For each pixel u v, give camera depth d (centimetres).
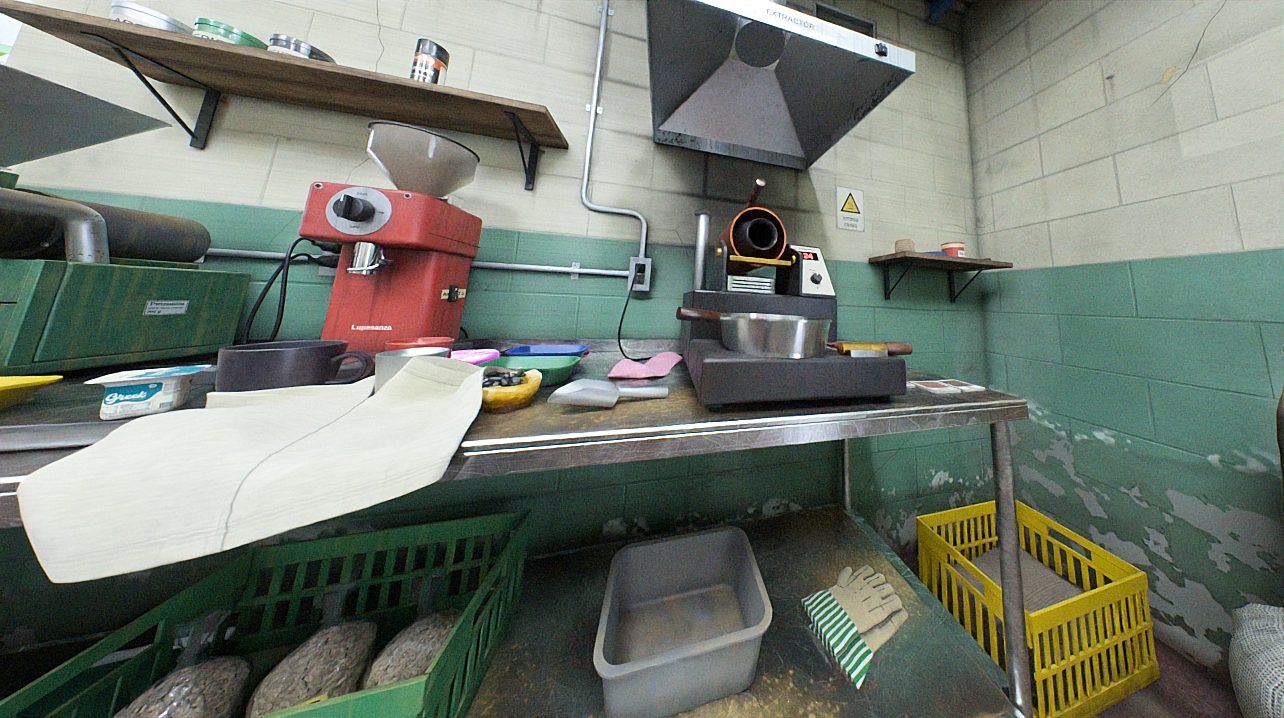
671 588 69.2
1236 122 81.0
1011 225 132.4
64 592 59.0
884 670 56.9
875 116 136.8
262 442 28.9
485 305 84.9
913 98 145.4
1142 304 94.6
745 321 48.2
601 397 42.4
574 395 40.4
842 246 122.7
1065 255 113.7
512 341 83.5
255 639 55.1
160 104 71.1
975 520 125.2
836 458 110.4
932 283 134.4
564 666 55.5
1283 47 75.5
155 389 35.8
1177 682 77.0
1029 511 106.3
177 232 61.5
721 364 43.2
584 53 101.8
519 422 38.4
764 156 115.2
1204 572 80.8
